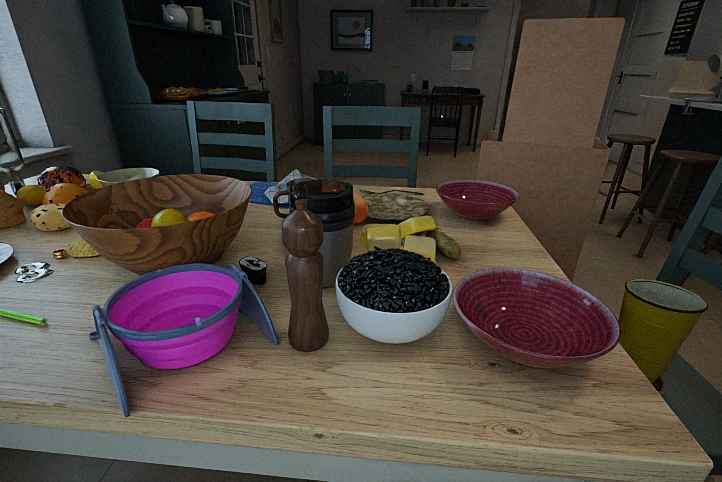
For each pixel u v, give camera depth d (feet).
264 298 1.985
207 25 8.510
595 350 1.417
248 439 1.332
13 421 1.417
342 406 1.364
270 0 13.665
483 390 1.441
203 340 1.460
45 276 2.151
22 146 5.464
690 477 1.205
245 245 2.560
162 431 1.358
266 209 3.199
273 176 5.559
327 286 2.073
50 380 1.455
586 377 1.509
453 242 2.367
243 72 11.884
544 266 2.349
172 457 1.634
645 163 9.261
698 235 2.989
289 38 16.502
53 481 3.560
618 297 6.569
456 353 1.625
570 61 3.750
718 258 7.990
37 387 1.423
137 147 6.594
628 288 2.529
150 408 1.344
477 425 1.300
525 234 2.796
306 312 1.558
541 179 4.261
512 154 4.263
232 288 1.748
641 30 14.685
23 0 4.881
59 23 5.410
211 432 1.335
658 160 10.346
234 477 3.618
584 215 4.253
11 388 1.417
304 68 18.476
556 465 1.240
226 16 9.272
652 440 1.256
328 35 17.762
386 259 1.659
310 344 1.602
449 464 1.288
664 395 2.705
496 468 1.274
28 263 2.291
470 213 2.908
